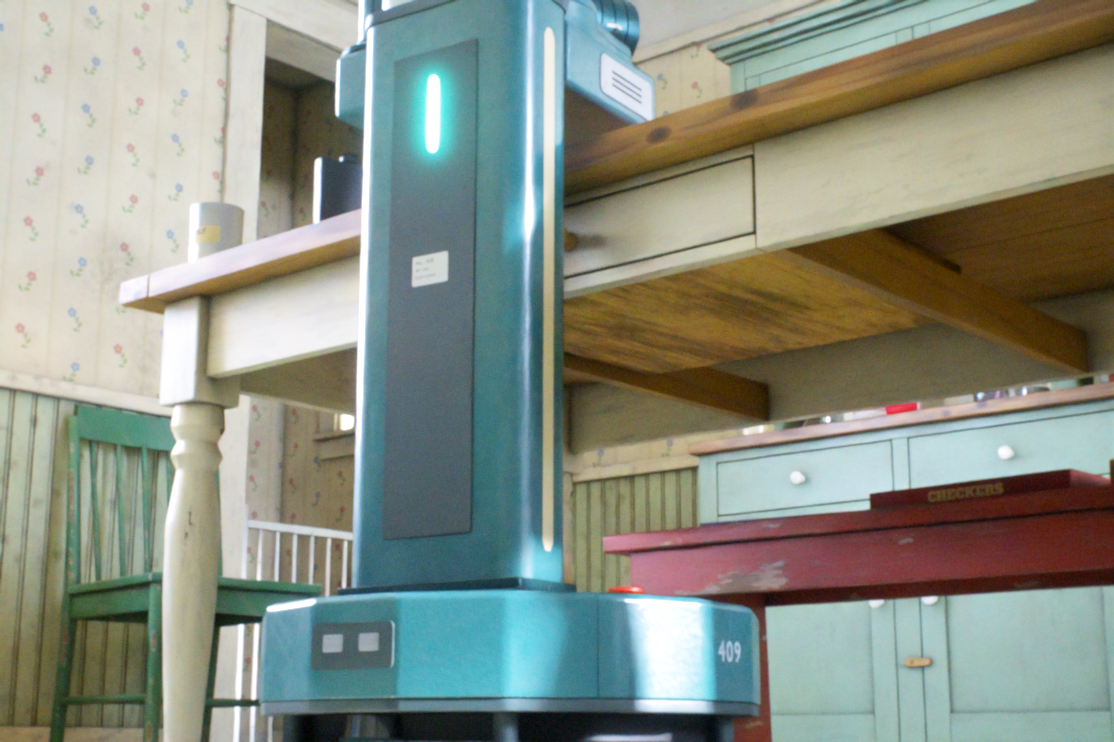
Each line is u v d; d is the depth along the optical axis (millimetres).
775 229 1657
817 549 2488
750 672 1637
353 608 1538
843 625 3817
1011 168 1494
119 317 3997
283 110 6265
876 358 2450
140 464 3973
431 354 1682
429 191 1725
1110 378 3828
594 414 2798
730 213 1697
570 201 1852
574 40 1813
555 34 1755
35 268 3838
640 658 1517
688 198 1738
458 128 1719
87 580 3815
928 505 2369
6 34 3869
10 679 3632
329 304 2102
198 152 4255
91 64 4040
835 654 3818
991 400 3629
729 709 1595
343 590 1687
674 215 1747
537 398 1641
